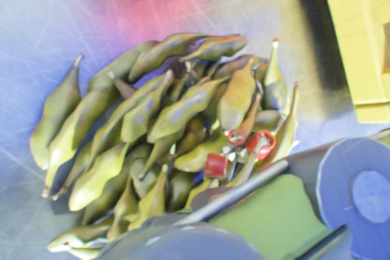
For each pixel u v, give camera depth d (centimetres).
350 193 5.4
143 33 16.9
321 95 22.5
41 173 14.7
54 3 15.1
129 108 13.8
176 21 17.8
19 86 14.4
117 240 5.5
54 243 13.9
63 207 15.1
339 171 5.4
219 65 16.3
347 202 5.3
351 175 5.5
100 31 16.0
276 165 6.1
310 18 22.1
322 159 5.4
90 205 15.2
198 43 18.3
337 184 5.4
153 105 12.6
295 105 14.7
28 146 14.5
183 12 18.0
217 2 18.9
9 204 14.2
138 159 14.0
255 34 20.1
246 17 19.8
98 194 12.6
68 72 15.3
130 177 14.3
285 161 6.1
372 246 5.3
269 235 5.1
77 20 15.5
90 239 14.2
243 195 5.7
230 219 5.3
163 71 17.4
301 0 21.8
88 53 15.7
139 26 16.8
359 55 20.8
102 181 12.7
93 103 13.6
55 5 15.1
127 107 13.7
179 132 13.9
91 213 15.2
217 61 17.0
